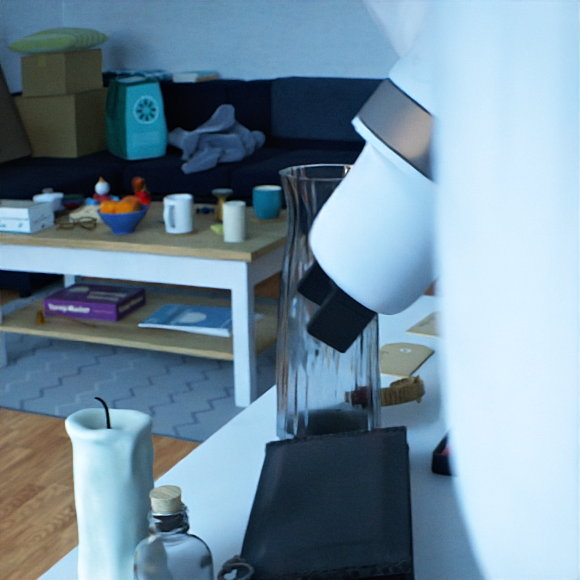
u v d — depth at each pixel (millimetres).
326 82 4309
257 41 4643
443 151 114
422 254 380
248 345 2685
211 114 4582
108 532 526
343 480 637
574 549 114
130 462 514
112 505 522
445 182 115
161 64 4876
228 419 2690
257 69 4707
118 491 519
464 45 99
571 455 106
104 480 515
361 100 4265
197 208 2989
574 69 85
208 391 2873
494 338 110
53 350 3213
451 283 120
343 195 396
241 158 4047
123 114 4103
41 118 4322
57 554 2060
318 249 400
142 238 2705
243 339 2680
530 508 116
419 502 681
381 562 554
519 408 110
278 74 4680
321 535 578
